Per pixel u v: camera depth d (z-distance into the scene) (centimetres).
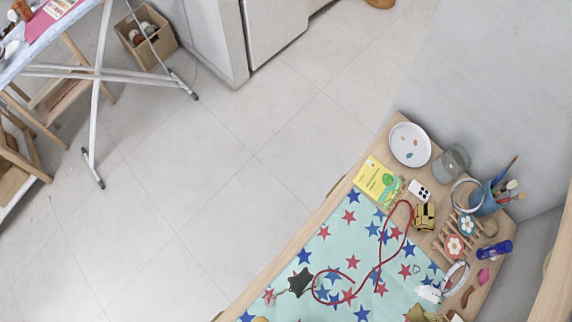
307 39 190.6
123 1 223.3
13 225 143.2
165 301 128.2
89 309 125.3
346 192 68.3
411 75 66.4
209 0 119.6
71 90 148.7
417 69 63.6
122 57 192.7
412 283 59.0
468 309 55.6
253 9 135.9
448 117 64.9
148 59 177.3
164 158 158.2
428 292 54.8
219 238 140.2
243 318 57.8
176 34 188.5
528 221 58.5
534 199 54.5
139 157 159.0
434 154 71.4
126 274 133.2
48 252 136.9
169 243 139.5
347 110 166.9
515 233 61.6
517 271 50.9
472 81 52.7
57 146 164.9
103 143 163.9
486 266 59.1
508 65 43.1
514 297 46.2
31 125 173.7
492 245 54.7
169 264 135.3
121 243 139.5
